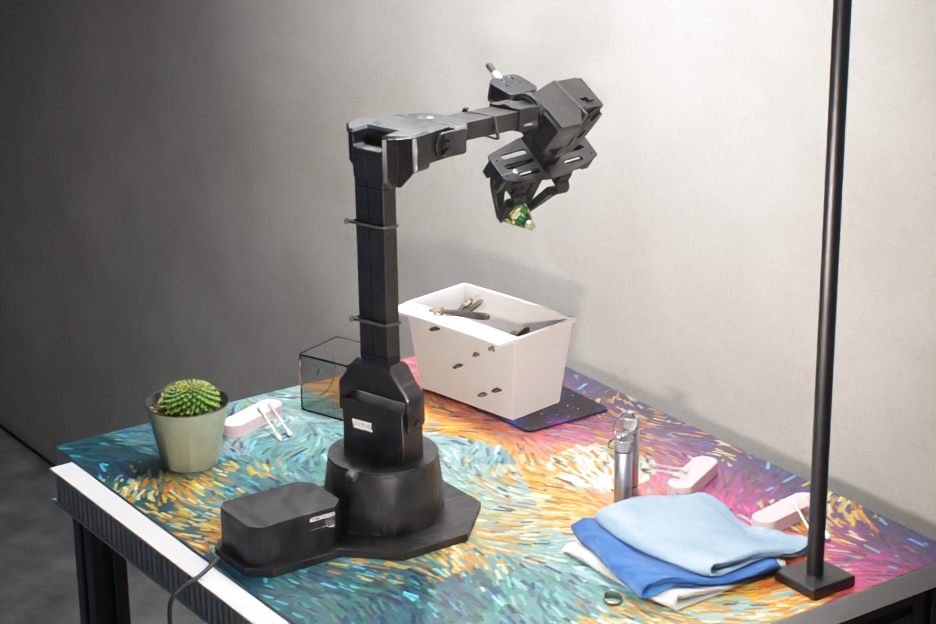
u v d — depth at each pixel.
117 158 4.186
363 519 2.367
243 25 3.671
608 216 2.946
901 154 2.472
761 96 2.645
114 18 4.073
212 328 3.999
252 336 3.874
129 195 4.176
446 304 2.818
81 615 2.708
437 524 2.396
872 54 2.478
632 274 2.928
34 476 4.738
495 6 3.062
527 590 2.263
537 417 2.704
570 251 3.034
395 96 3.325
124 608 2.692
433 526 2.391
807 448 2.707
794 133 2.611
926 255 2.472
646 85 2.822
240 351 3.925
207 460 2.560
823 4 2.526
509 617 2.207
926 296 2.485
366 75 3.381
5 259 4.762
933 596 2.347
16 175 4.615
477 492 2.499
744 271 2.737
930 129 2.427
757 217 2.696
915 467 2.556
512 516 2.436
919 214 2.468
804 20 2.557
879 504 2.620
